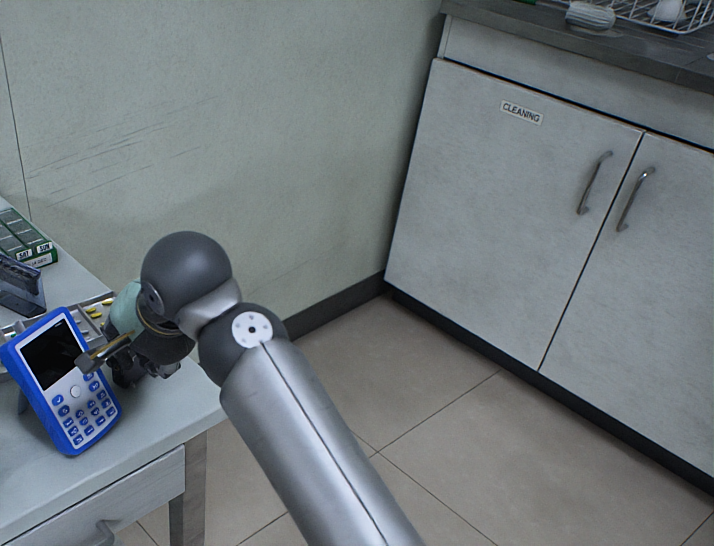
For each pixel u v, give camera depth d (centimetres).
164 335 67.5
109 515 85.4
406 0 163.7
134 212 149.1
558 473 176.8
